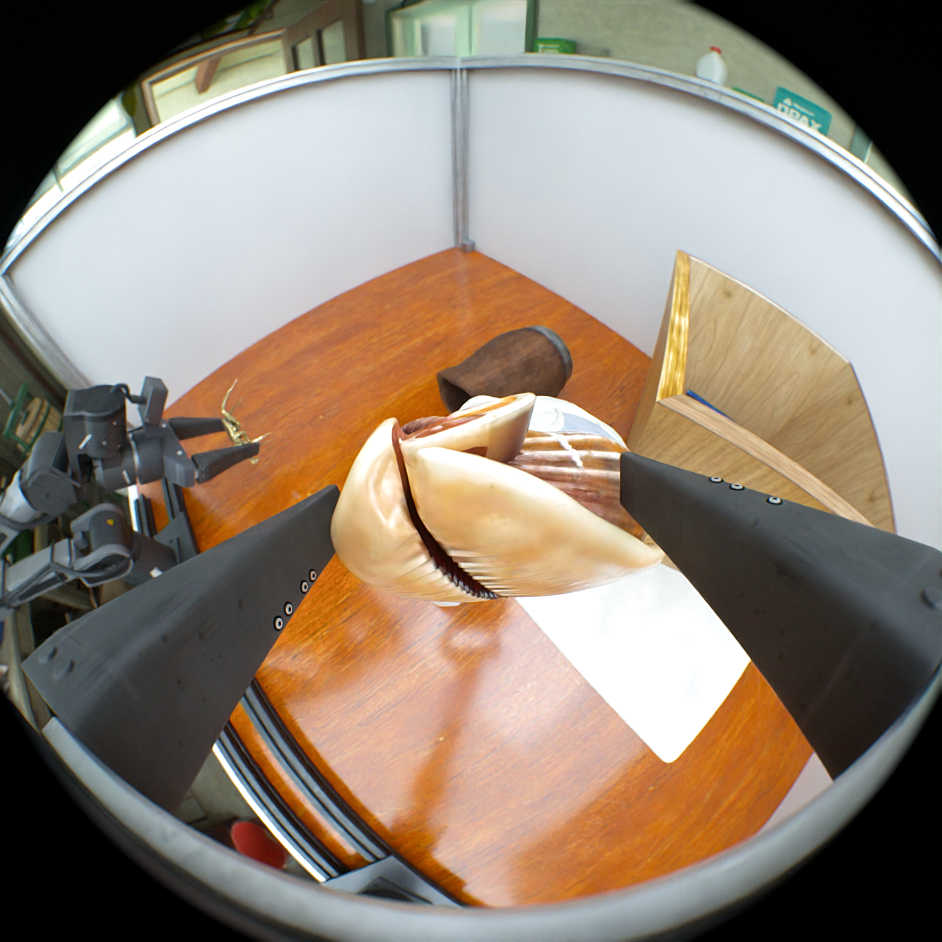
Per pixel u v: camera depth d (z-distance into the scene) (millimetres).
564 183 498
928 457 183
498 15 448
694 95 197
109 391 202
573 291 683
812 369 276
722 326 323
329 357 618
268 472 497
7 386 614
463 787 296
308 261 607
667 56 334
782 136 154
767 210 260
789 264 286
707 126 230
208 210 368
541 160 489
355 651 379
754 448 163
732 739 293
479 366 435
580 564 94
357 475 75
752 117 159
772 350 300
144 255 329
